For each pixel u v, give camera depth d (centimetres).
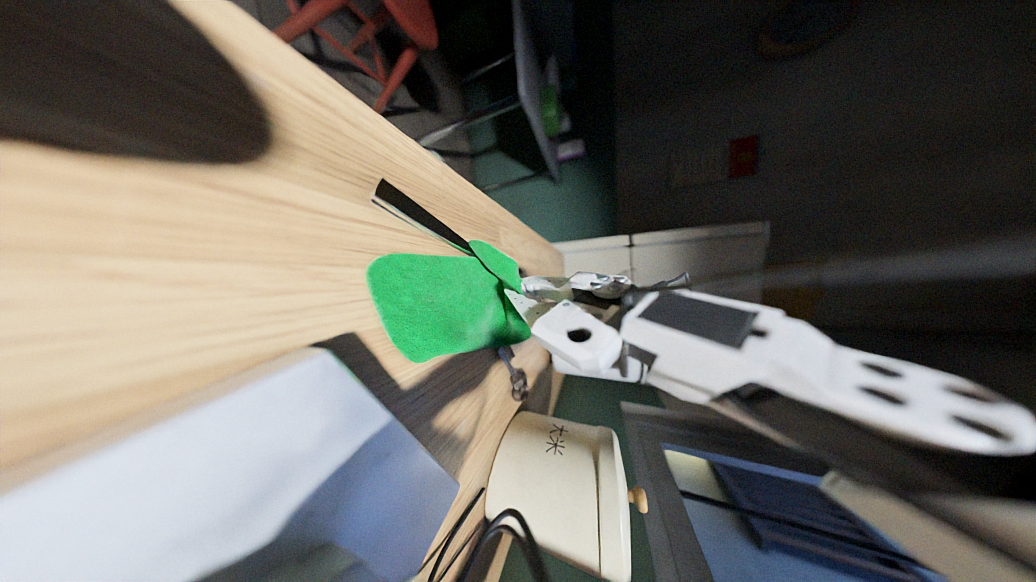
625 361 32.4
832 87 86.7
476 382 17.5
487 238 20.1
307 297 7.4
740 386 8.0
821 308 98.1
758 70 93.8
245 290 6.1
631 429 42.6
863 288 92.2
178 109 5.2
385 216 10.3
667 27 102.9
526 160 139.4
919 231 84.1
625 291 6.8
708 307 6.6
